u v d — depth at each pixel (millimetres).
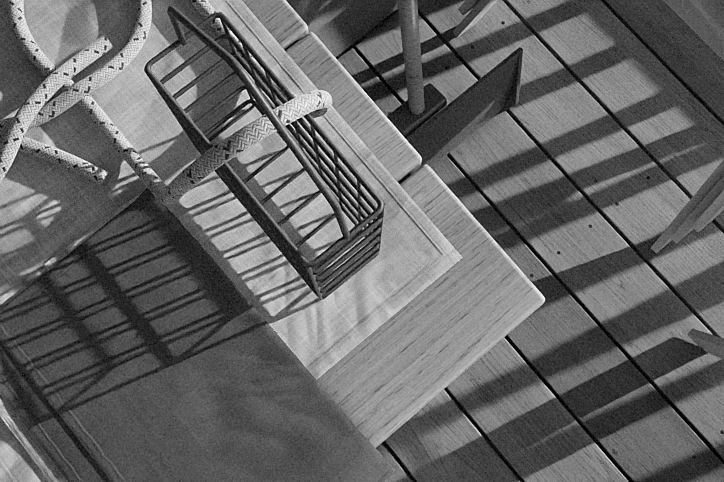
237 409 483
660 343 1393
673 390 1377
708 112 1480
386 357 495
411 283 504
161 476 475
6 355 490
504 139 1470
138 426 481
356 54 1505
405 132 1178
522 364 1385
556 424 1364
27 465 481
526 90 1490
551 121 1478
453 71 1498
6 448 483
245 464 478
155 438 480
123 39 538
